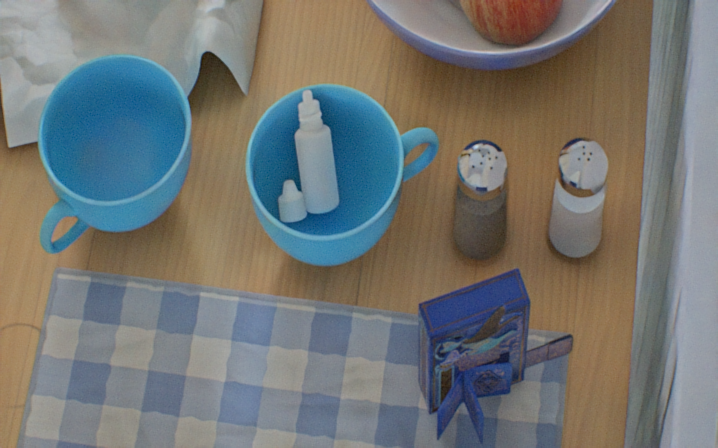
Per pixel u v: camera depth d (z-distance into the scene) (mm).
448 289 1284
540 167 1324
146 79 1306
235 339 1271
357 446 1233
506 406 1243
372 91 1357
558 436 1232
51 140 1293
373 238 1248
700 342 954
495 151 1229
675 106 1417
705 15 1044
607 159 1233
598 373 1252
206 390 1254
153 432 1242
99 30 1382
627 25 1376
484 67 1294
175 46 1363
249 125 1347
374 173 1303
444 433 1236
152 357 1266
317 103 1274
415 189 1319
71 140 1316
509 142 1334
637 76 1356
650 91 1813
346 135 1307
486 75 1360
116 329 1277
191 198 1322
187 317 1279
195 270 1296
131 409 1250
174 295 1287
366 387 1252
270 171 1297
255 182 1274
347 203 1307
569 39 1281
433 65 1365
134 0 1367
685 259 980
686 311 962
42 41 1367
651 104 1778
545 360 1242
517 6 1299
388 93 1355
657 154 1608
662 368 1283
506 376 1219
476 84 1357
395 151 1265
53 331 1277
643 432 1424
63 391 1256
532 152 1330
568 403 1243
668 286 1310
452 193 1317
